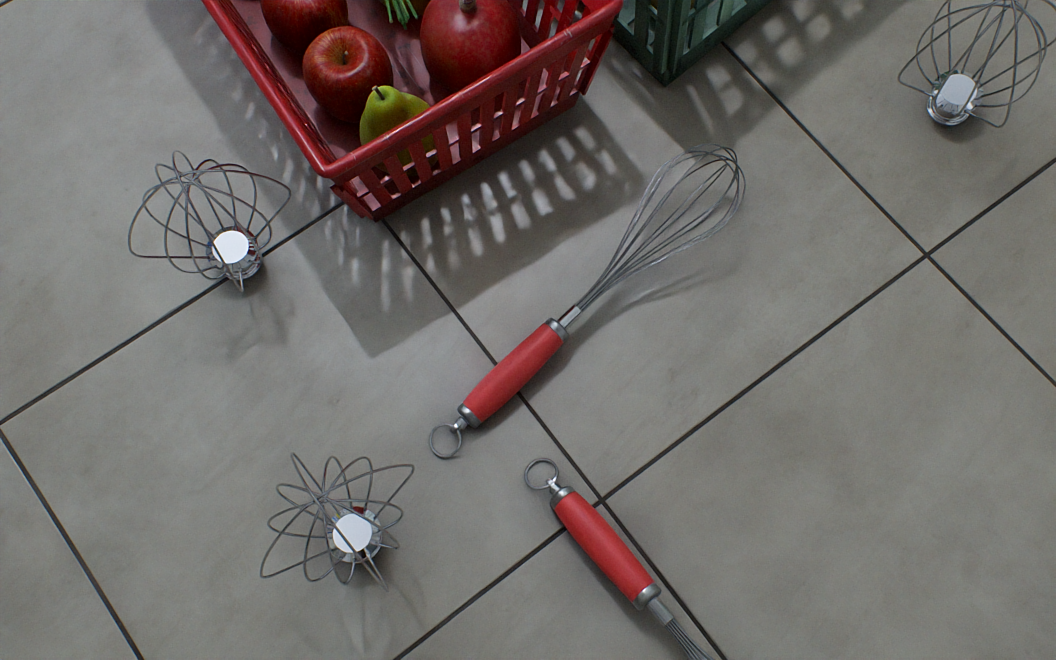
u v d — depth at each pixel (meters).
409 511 0.886
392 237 0.966
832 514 0.878
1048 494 0.880
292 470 0.900
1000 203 0.962
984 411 0.903
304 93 1.010
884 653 0.843
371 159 0.842
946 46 1.014
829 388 0.912
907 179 0.972
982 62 1.007
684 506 0.883
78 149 1.000
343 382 0.923
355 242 0.965
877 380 0.913
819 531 0.874
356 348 0.933
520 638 0.852
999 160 0.975
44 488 0.901
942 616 0.851
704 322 0.933
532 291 0.946
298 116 0.903
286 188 0.890
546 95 0.938
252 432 0.911
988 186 0.968
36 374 0.932
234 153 0.996
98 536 0.887
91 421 0.918
